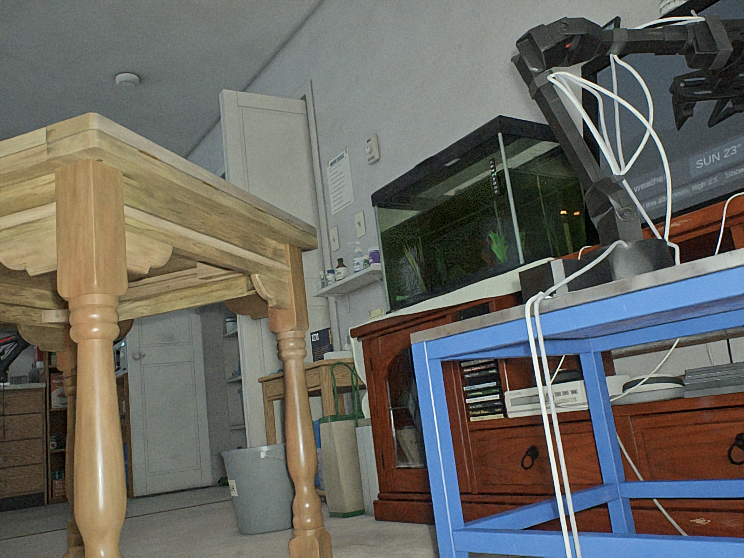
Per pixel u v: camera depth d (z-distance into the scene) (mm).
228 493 4038
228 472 2228
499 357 1118
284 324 1590
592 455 1473
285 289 1586
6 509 5040
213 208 1317
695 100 1187
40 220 1058
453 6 2693
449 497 957
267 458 2174
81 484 940
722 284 692
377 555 1559
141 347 4835
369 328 2158
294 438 1537
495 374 1811
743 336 1734
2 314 1637
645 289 763
